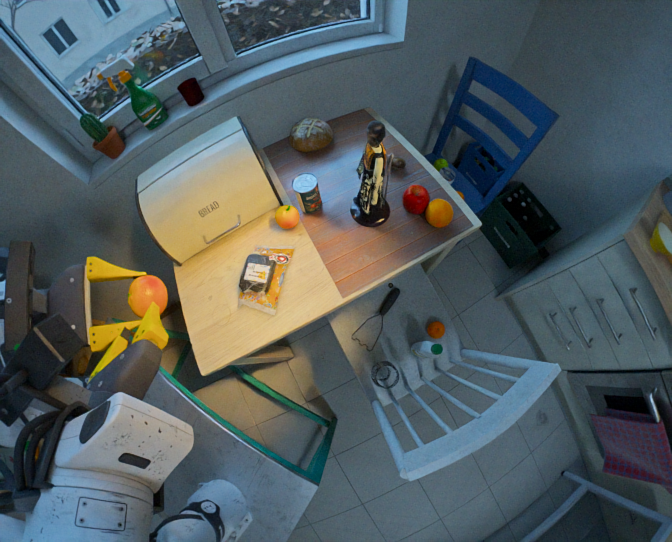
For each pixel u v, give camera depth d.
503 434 0.991
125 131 0.514
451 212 0.537
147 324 0.191
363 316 0.823
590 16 0.353
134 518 0.075
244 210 0.600
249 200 0.586
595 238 0.645
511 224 1.116
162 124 0.517
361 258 0.585
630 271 0.439
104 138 0.426
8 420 0.067
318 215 0.635
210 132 0.549
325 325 1.277
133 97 0.410
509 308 1.215
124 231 0.705
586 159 0.744
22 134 0.248
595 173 0.732
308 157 0.714
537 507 0.797
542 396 1.026
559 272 0.741
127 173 0.547
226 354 0.532
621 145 0.550
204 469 0.484
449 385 1.117
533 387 0.340
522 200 1.228
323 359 1.217
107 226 0.637
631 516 0.398
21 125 0.241
